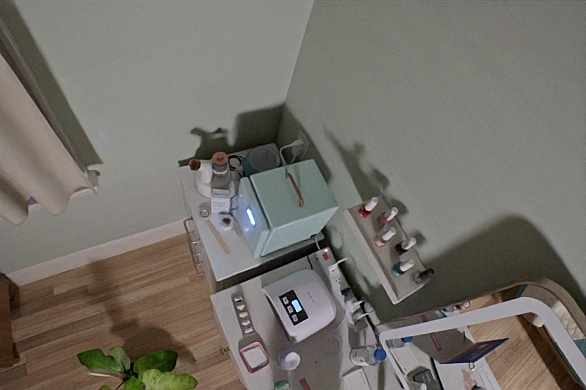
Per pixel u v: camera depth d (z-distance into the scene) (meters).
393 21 0.618
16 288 1.386
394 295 0.677
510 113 0.455
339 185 1.009
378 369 0.946
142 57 0.749
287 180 0.940
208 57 0.855
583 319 0.371
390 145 0.745
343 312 1.018
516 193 0.481
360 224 0.763
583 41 0.332
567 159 0.390
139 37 0.697
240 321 0.936
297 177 0.953
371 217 0.781
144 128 0.969
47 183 0.747
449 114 0.568
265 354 0.898
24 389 1.185
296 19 0.875
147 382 1.220
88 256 1.486
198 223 1.078
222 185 1.096
